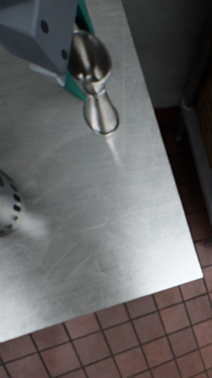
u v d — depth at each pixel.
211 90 0.782
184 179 1.210
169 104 1.018
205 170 0.982
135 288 0.361
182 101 0.919
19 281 0.314
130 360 1.235
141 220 0.352
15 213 0.284
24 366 1.088
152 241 0.361
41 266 0.319
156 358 1.278
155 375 1.287
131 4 0.597
